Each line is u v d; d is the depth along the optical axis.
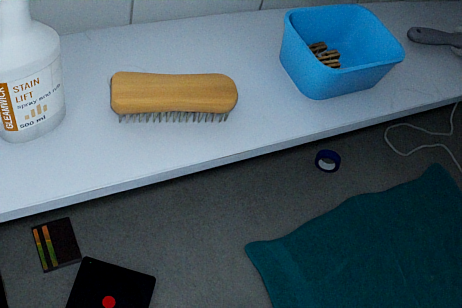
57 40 0.376
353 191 1.033
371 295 0.882
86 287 0.745
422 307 0.892
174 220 0.883
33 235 0.786
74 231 0.816
